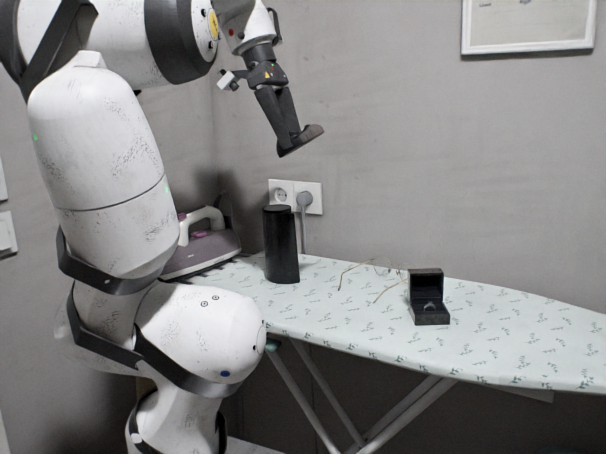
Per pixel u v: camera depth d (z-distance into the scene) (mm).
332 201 1366
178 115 1404
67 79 434
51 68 469
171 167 1404
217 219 1391
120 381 1336
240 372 555
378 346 886
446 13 1098
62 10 450
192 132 1456
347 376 1482
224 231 1409
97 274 499
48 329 1149
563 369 791
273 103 898
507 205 1128
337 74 1269
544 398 816
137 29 457
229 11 887
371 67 1218
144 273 511
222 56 1443
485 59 1079
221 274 1256
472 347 869
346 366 1475
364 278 1193
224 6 837
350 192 1330
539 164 1073
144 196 479
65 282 1172
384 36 1183
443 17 1103
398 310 1021
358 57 1229
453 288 1114
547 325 932
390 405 1426
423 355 851
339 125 1300
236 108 1461
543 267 1119
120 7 455
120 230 477
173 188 1419
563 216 1072
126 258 492
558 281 1109
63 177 447
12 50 473
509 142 1094
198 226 1518
